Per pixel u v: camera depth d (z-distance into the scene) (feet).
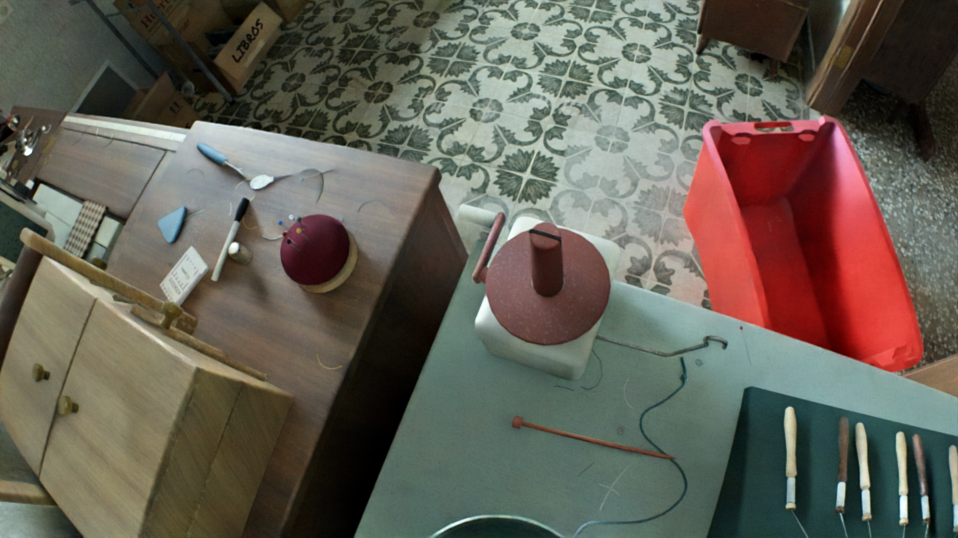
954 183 3.488
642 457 1.227
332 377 1.248
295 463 1.180
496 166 4.411
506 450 1.298
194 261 1.451
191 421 0.869
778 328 3.437
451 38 5.159
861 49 3.057
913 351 2.210
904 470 0.907
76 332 0.954
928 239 3.382
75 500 0.793
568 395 1.324
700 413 1.238
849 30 3.004
